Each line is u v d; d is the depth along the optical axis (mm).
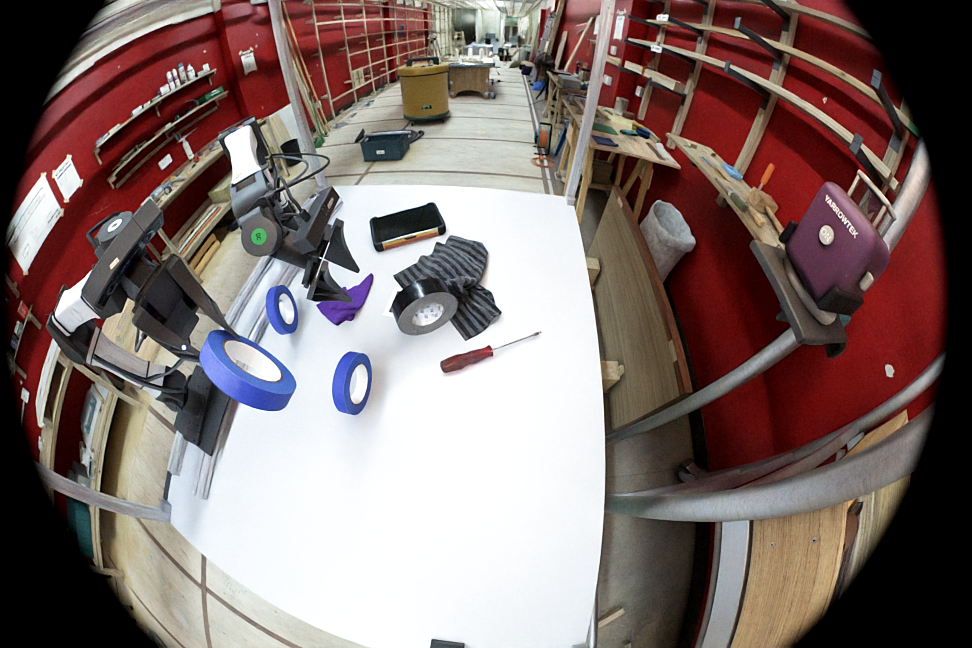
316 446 460
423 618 263
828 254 110
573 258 777
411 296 526
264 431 462
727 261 1001
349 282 719
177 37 728
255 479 393
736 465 707
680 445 1058
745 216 605
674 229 1421
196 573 432
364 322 643
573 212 915
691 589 543
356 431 488
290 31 2206
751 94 627
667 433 1107
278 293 561
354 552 338
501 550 358
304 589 264
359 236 833
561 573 321
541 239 824
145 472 691
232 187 331
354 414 466
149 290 154
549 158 2759
